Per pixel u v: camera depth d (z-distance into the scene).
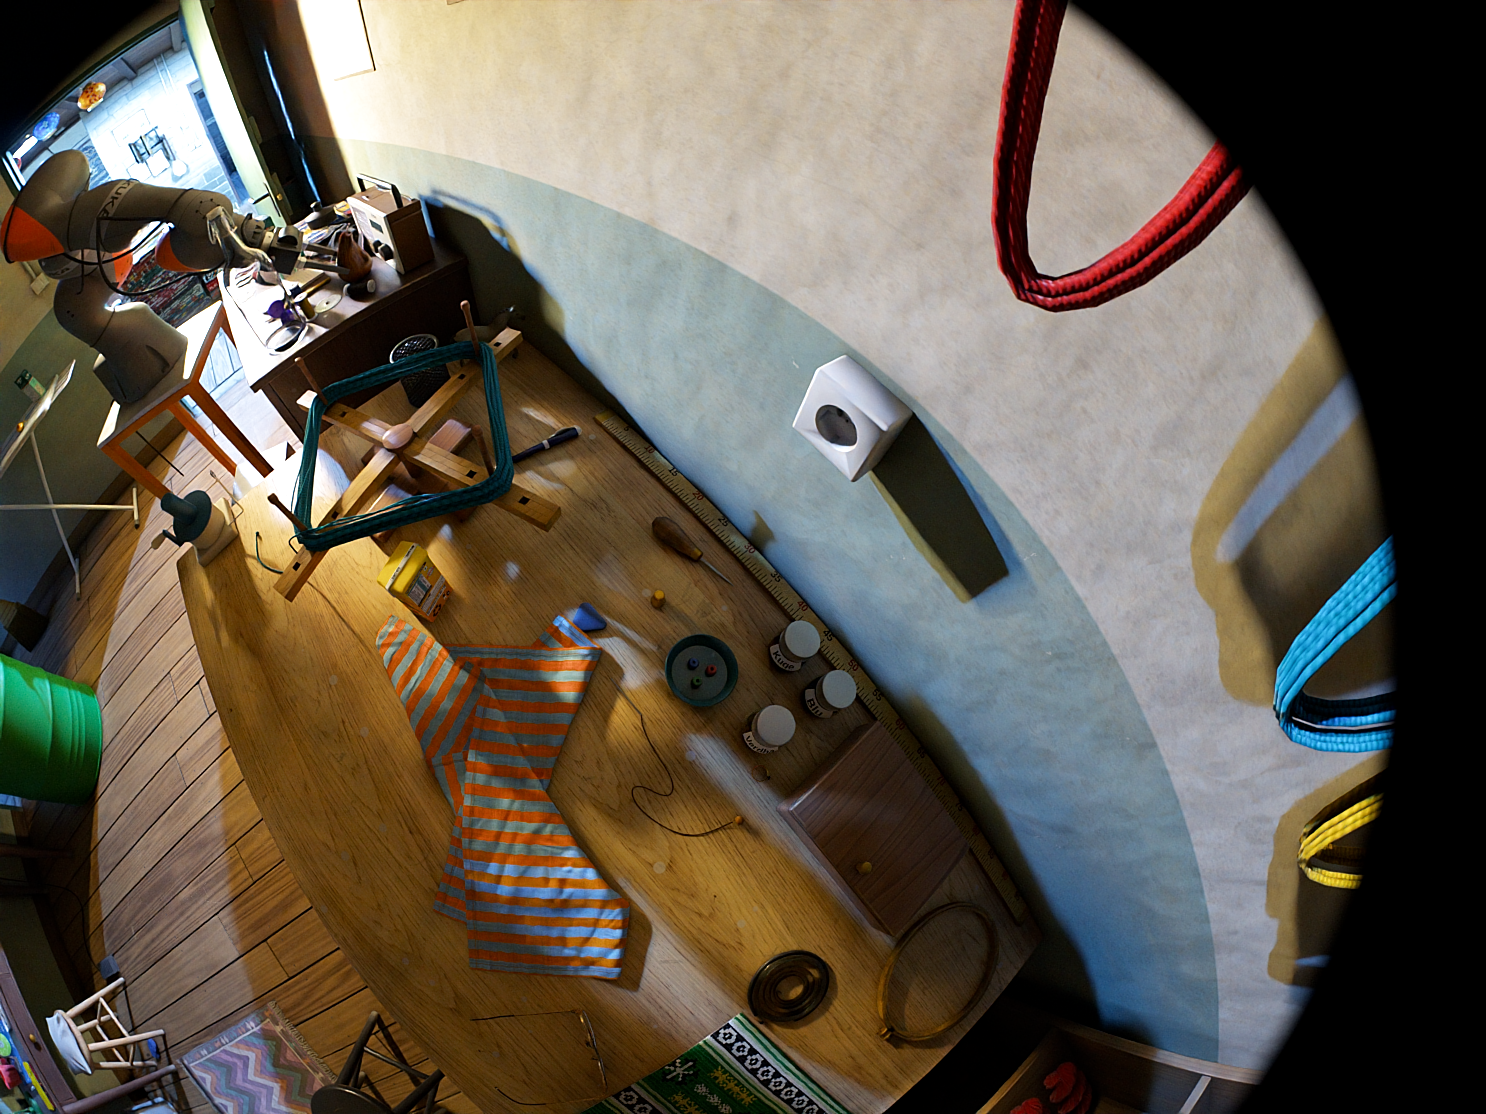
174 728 1.332
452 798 0.532
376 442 0.588
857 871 0.461
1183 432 0.115
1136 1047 0.203
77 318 0.428
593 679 0.582
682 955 0.486
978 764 0.460
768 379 0.407
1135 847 0.256
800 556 0.557
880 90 0.119
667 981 0.476
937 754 0.528
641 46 0.178
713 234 0.319
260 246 0.493
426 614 0.577
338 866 0.510
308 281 0.688
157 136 1.337
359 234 0.680
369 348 0.736
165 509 0.506
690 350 0.465
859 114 0.144
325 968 1.120
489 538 0.638
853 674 0.573
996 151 0.079
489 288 0.717
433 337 0.635
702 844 0.526
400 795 0.540
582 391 0.716
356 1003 1.090
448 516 0.649
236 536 0.646
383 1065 1.023
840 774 0.494
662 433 0.631
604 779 0.548
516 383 0.723
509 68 0.260
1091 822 0.313
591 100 0.259
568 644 0.592
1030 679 0.333
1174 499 0.141
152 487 0.931
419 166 0.542
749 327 0.377
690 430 0.574
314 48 0.328
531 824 0.520
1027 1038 0.491
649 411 0.618
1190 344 0.082
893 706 0.564
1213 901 0.148
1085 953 0.366
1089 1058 0.302
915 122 0.124
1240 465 0.084
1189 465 0.121
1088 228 0.095
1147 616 0.194
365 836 0.523
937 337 0.238
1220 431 0.089
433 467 0.561
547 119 0.309
